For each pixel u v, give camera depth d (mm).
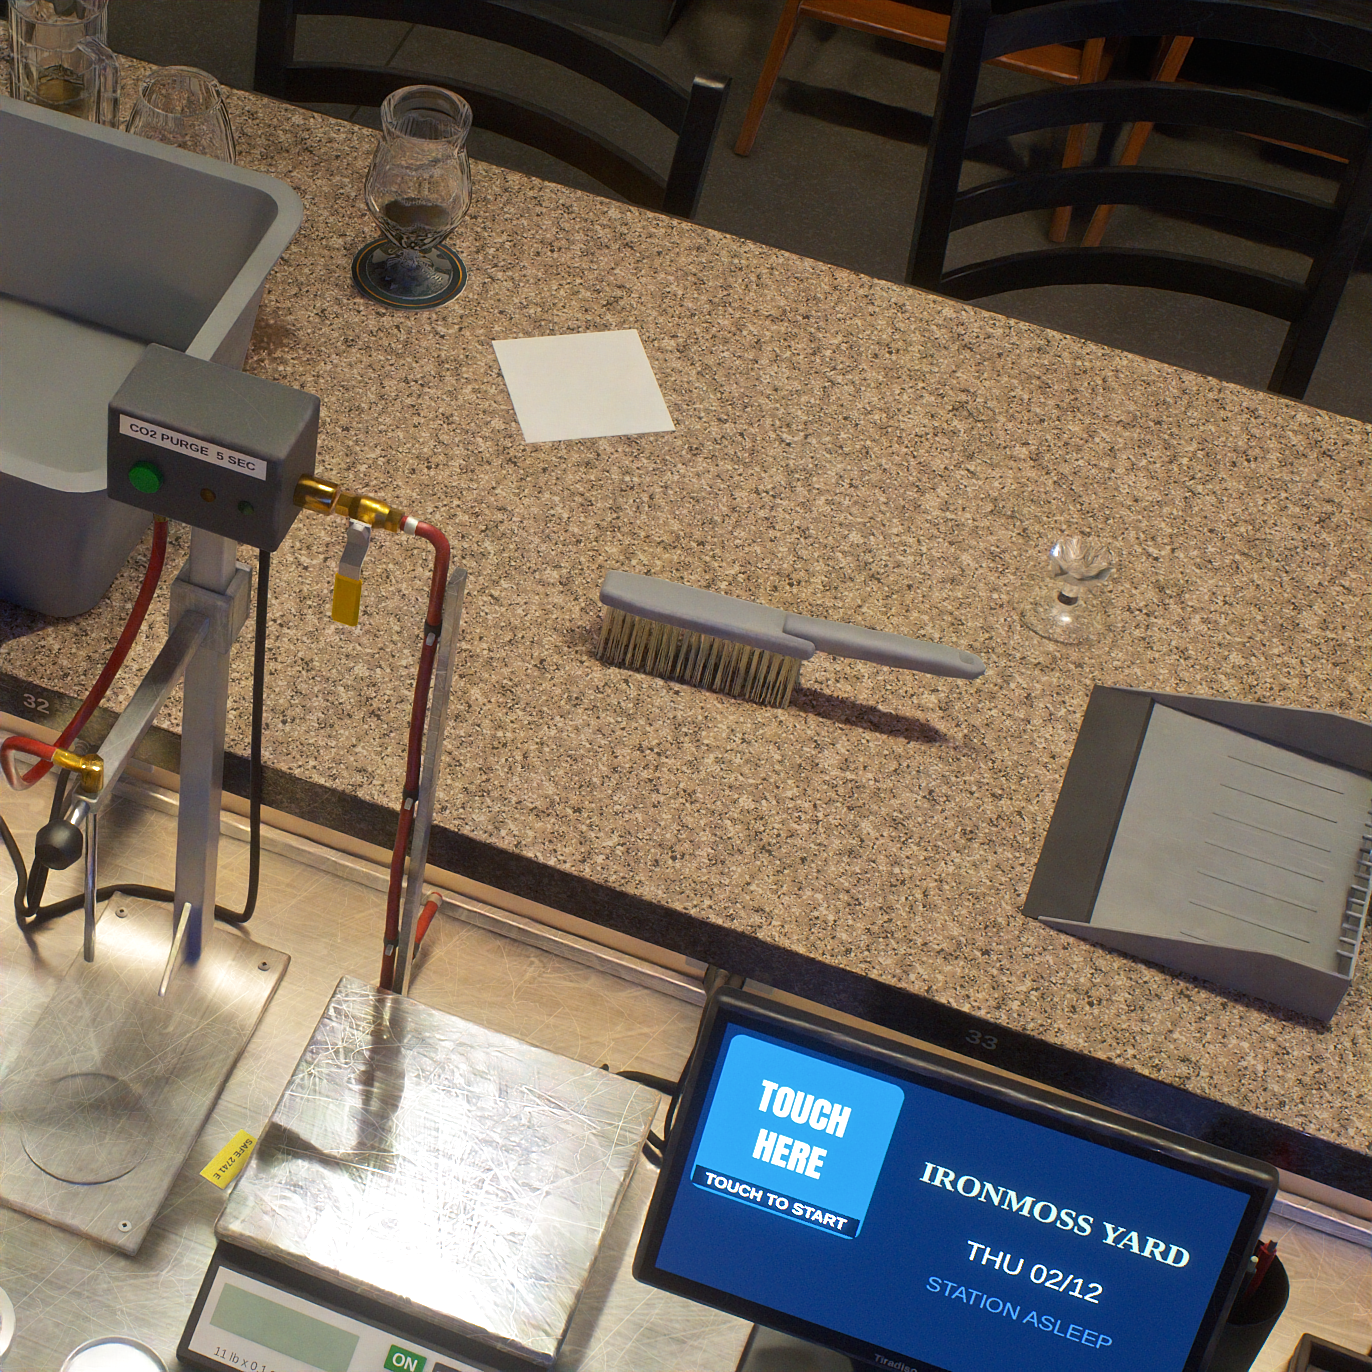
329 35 4603
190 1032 2262
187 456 1892
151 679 1981
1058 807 2186
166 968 2280
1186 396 2501
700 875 2129
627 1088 2165
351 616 1933
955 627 2307
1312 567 2368
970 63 2923
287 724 2211
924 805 2183
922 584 2337
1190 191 3095
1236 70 4615
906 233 4332
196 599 2016
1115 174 3084
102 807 2421
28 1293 2115
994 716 2246
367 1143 2124
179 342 2471
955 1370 1942
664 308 2550
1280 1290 2058
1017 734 2234
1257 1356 2122
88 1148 2188
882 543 2367
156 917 2335
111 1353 2084
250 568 2033
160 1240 2149
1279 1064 2038
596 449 2427
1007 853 2155
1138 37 4644
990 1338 1927
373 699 2231
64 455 2389
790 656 2214
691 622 2222
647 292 2564
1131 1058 2036
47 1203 2155
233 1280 2076
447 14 2933
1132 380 2512
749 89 4553
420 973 2321
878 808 2179
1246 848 2163
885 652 2190
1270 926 2113
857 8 4247
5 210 2462
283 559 2327
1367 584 2358
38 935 2331
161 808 2417
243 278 2277
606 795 2177
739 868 2135
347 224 2609
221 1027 2266
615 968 2320
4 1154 2181
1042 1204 1886
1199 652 2300
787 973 2105
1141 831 2169
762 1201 1946
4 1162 2177
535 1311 2037
